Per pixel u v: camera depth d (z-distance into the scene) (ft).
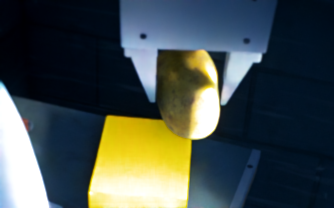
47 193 3.364
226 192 3.473
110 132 3.426
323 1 5.051
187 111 2.208
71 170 3.520
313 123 5.647
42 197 1.937
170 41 1.966
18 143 2.023
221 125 5.901
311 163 5.870
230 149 3.770
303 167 5.915
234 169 3.630
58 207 3.225
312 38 5.236
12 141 2.008
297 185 6.038
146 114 6.049
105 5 5.556
